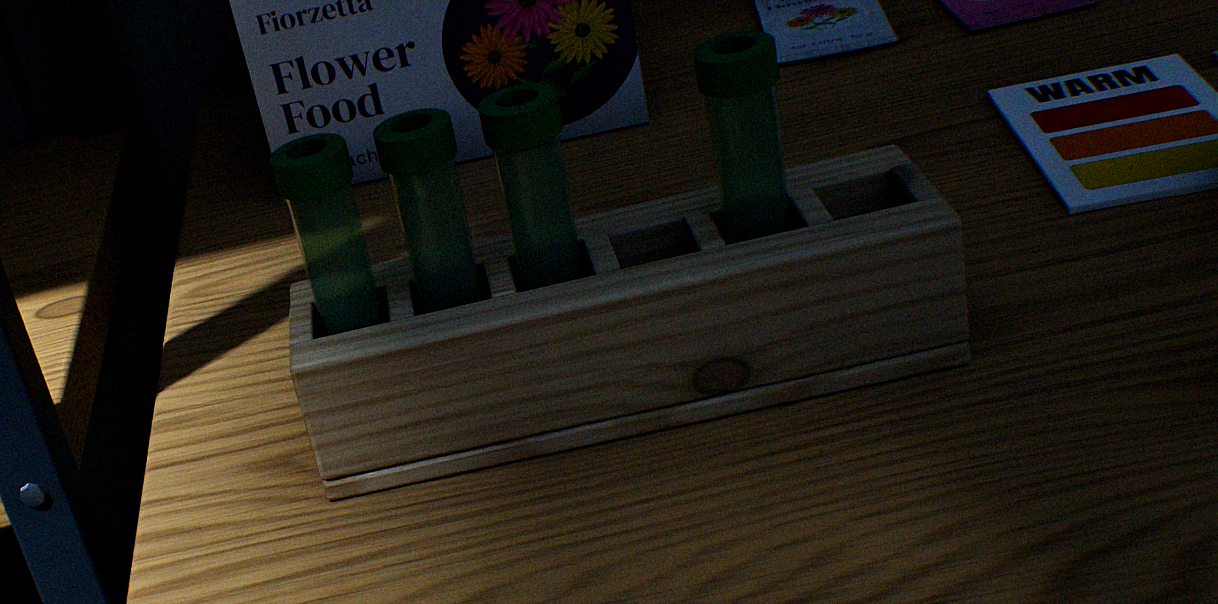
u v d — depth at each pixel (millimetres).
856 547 447
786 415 508
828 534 454
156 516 550
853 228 492
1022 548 430
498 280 521
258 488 548
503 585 471
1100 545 423
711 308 496
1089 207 565
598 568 467
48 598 634
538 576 471
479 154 734
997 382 495
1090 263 538
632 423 515
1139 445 453
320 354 509
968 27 717
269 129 735
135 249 926
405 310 520
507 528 494
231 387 613
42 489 610
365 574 492
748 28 789
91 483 1040
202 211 766
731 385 509
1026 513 441
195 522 540
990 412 483
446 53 712
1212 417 456
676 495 487
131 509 1049
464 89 720
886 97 685
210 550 524
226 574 511
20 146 913
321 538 514
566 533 485
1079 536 428
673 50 790
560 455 520
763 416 510
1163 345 490
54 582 630
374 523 514
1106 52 669
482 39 708
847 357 504
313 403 512
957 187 604
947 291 493
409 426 516
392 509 518
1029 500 445
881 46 731
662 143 702
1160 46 661
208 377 624
